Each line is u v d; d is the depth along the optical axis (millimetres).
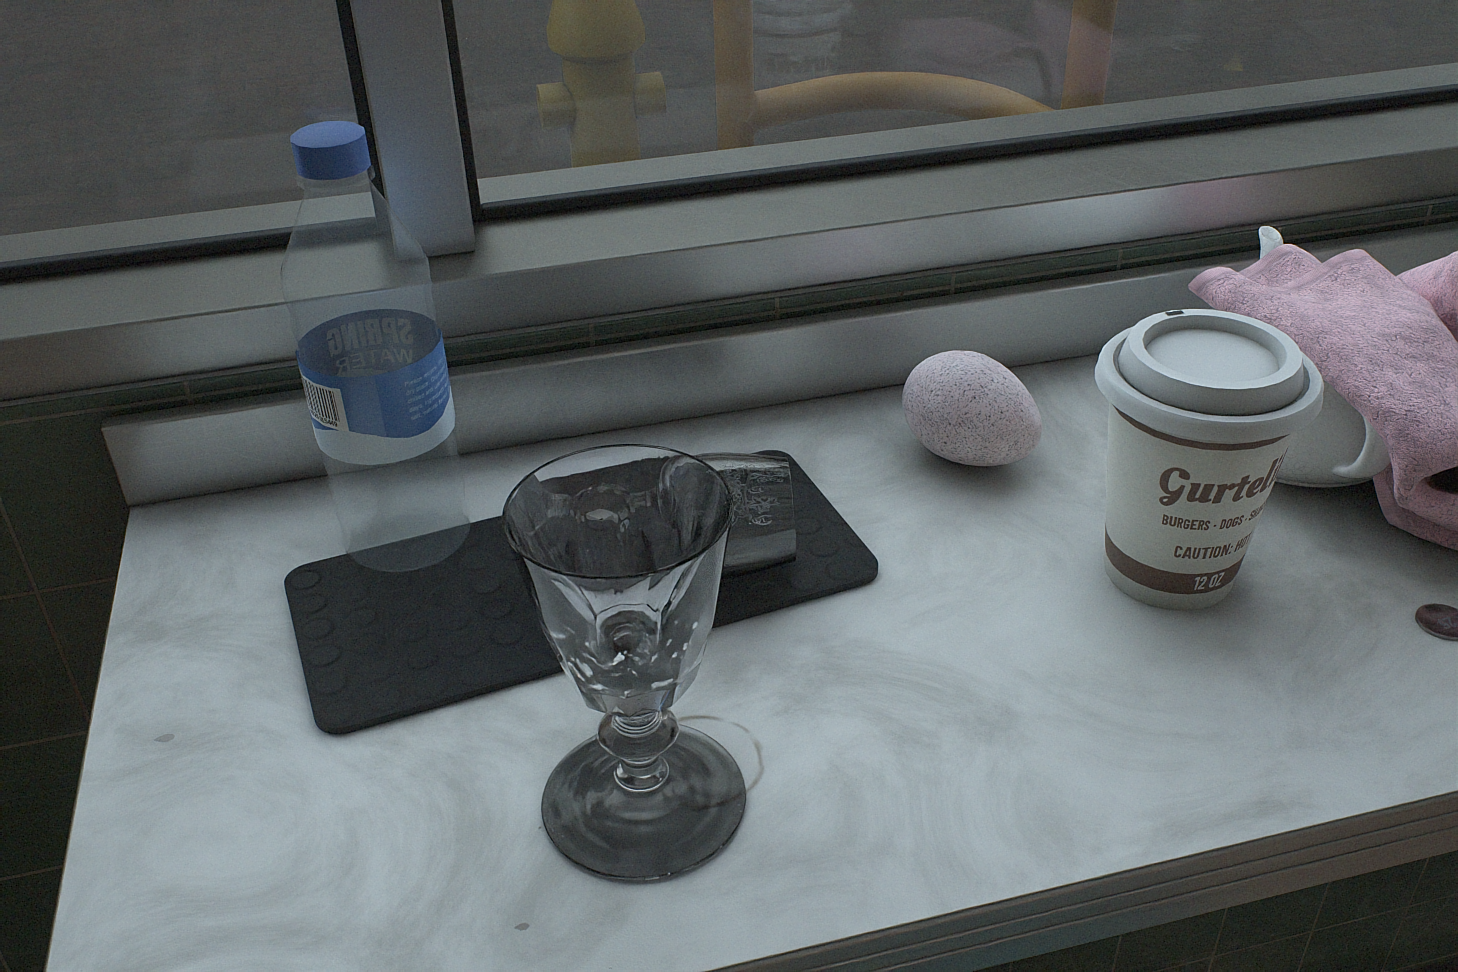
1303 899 1274
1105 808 531
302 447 725
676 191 804
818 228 763
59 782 829
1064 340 816
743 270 762
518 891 505
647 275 749
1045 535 678
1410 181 848
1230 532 598
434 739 571
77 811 543
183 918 499
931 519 692
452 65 731
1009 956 514
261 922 496
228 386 714
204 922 497
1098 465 729
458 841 525
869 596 642
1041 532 681
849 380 792
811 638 618
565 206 791
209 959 484
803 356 774
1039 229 797
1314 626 616
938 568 659
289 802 544
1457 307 688
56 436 705
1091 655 604
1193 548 602
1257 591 638
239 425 709
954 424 698
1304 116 888
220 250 754
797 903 497
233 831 532
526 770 555
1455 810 538
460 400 734
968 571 656
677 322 761
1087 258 808
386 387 596
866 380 795
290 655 618
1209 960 1292
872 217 774
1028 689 587
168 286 723
